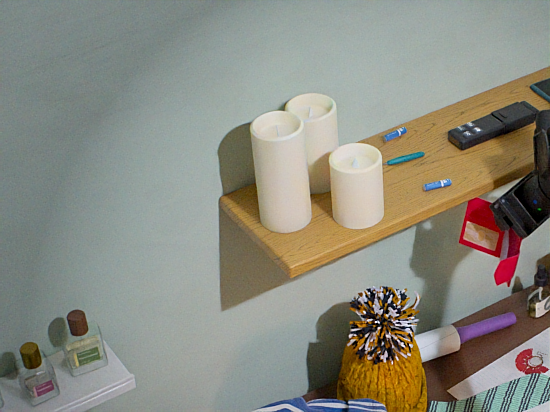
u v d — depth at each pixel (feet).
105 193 6.225
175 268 6.731
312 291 7.403
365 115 6.920
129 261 6.532
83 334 6.295
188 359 7.129
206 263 6.836
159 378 7.079
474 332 7.924
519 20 7.189
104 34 5.755
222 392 7.420
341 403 7.035
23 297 6.268
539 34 7.337
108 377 6.422
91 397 6.310
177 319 6.927
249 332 7.289
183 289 6.839
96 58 5.798
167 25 5.921
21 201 5.972
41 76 5.684
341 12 6.458
